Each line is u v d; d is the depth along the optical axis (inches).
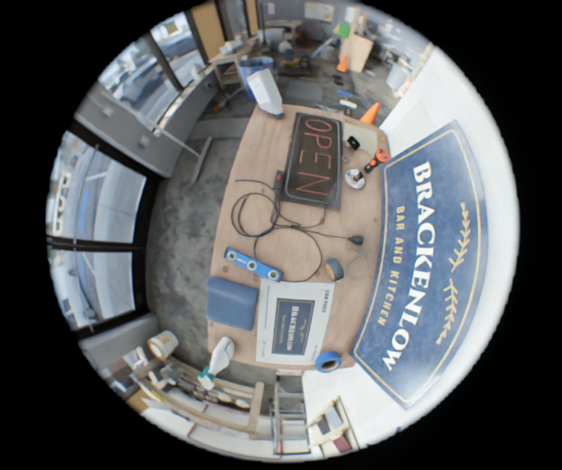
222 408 30.00
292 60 60.06
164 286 48.85
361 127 23.40
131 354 39.82
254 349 18.99
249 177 22.20
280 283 20.35
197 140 56.50
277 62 65.91
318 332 19.29
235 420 23.03
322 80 61.70
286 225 21.16
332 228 21.16
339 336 19.09
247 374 43.67
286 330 19.44
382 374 9.34
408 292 12.56
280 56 68.05
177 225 51.86
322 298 19.99
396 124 19.24
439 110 6.98
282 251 20.88
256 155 22.65
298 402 39.84
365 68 67.79
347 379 17.69
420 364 5.30
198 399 32.90
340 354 18.54
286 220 21.37
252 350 18.96
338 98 59.13
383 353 11.68
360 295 19.89
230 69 49.92
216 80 54.55
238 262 20.05
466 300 4.07
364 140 21.86
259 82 16.76
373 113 43.90
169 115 38.51
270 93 18.35
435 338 5.73
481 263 3.43
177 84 34.94
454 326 4.12
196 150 55.76
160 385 21.31
